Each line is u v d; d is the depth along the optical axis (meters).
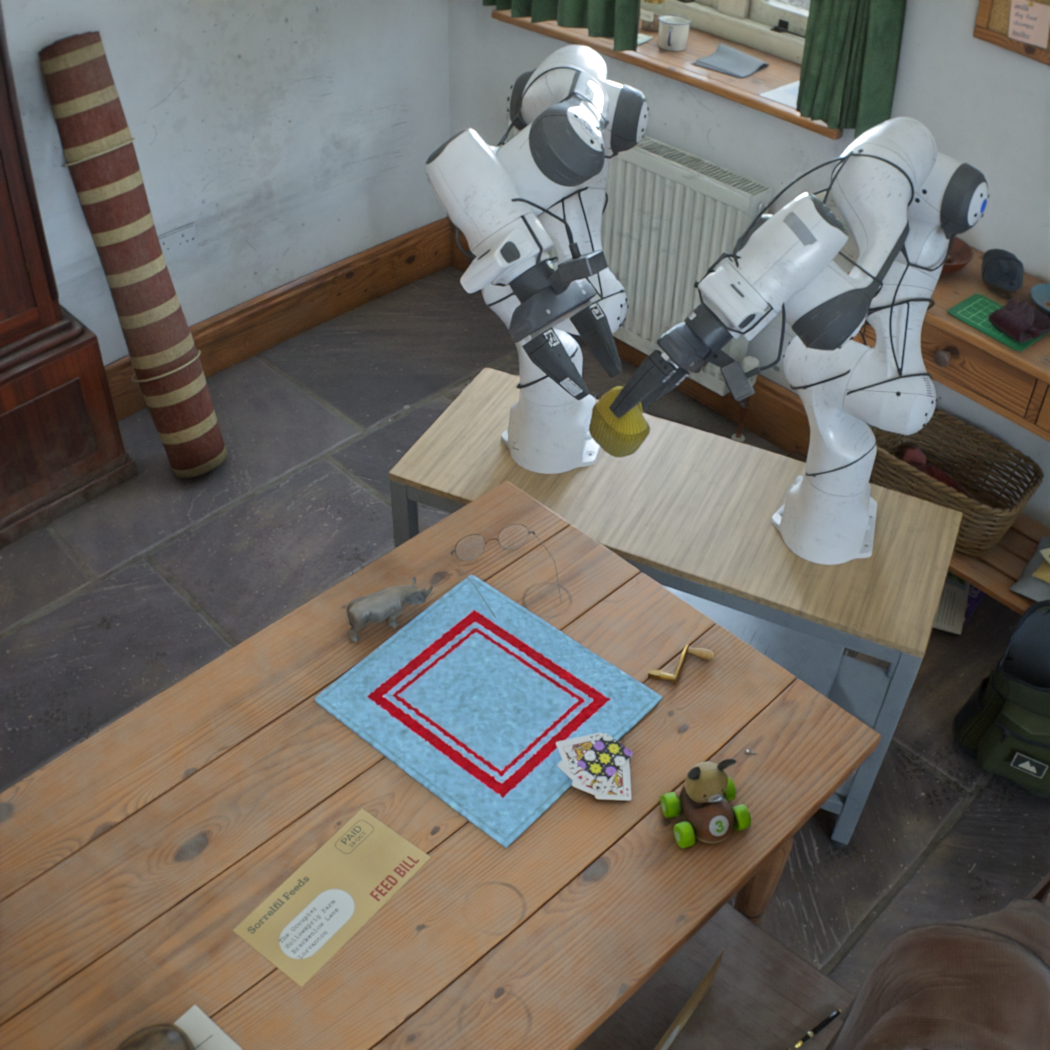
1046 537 2.540
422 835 1.329
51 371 2.604
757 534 1.979
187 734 1.420
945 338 2.195
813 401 1.767
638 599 1.634
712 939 1.553
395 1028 1.147
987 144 2.265
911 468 2.451
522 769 1.402
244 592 2.654
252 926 1.224
